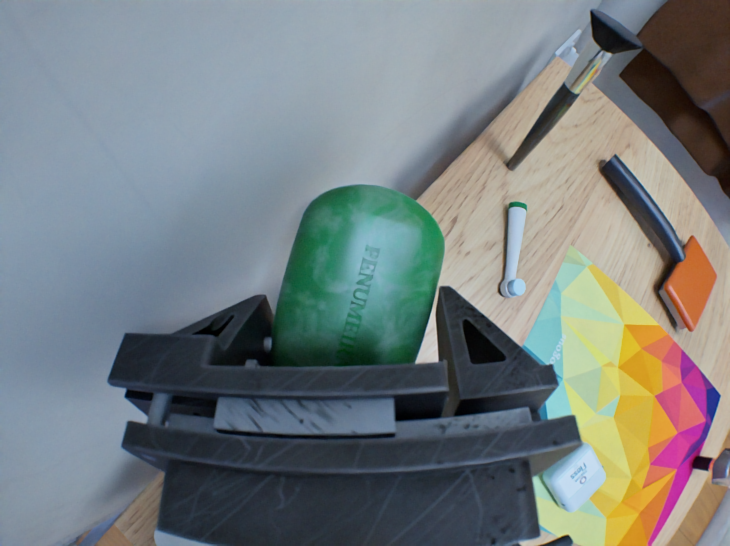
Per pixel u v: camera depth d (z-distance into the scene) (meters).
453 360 0.104
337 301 0.118
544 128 0.208
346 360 0.119
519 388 0.094
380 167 0.211
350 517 0.057
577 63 0.150
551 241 0.260
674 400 0.228
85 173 0.055
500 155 0.277
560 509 0.208
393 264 0.119
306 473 0.061
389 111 0.158
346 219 0.117
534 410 0.106
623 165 0.256
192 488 0.060
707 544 0.528
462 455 0.060
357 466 0.061
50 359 0.075
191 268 0.118
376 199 0.119
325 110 0.115
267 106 0.090
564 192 0.271
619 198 0.274
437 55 0.147
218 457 0.062
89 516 0.194
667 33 0.348
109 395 0.121
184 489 0.060
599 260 0.258
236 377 0.076
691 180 0.590
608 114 0.300
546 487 0.213
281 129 0.104
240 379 0.076
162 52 0.050
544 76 0.306
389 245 0.119
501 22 0.173
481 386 0.096
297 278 0.119
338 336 0.118
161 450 0.063
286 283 0.122
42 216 0.050
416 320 0.124
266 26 0.066
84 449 0.125
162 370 0.077
